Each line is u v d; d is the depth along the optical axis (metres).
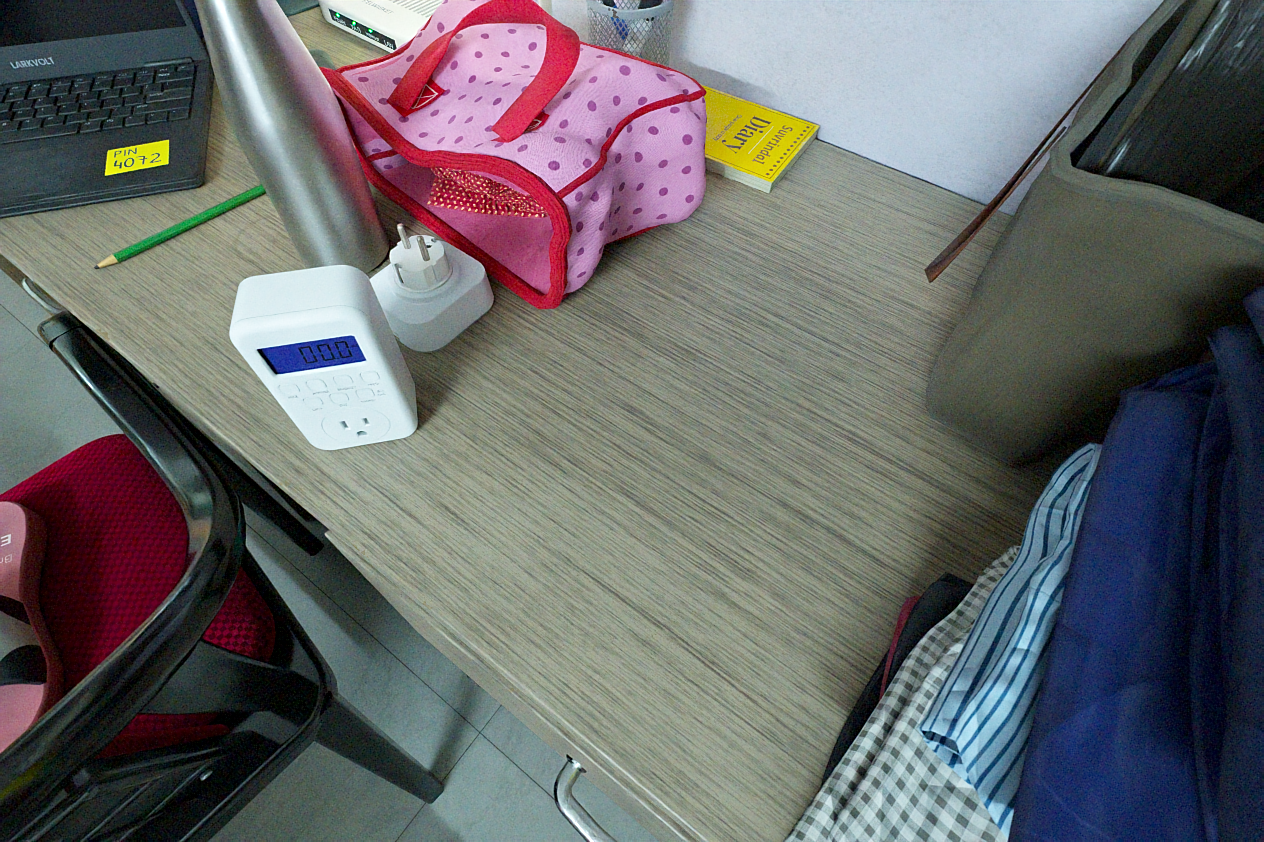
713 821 0.294
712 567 0.363
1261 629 0.148
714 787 0.302
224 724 0.613
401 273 0.421
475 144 0.430
